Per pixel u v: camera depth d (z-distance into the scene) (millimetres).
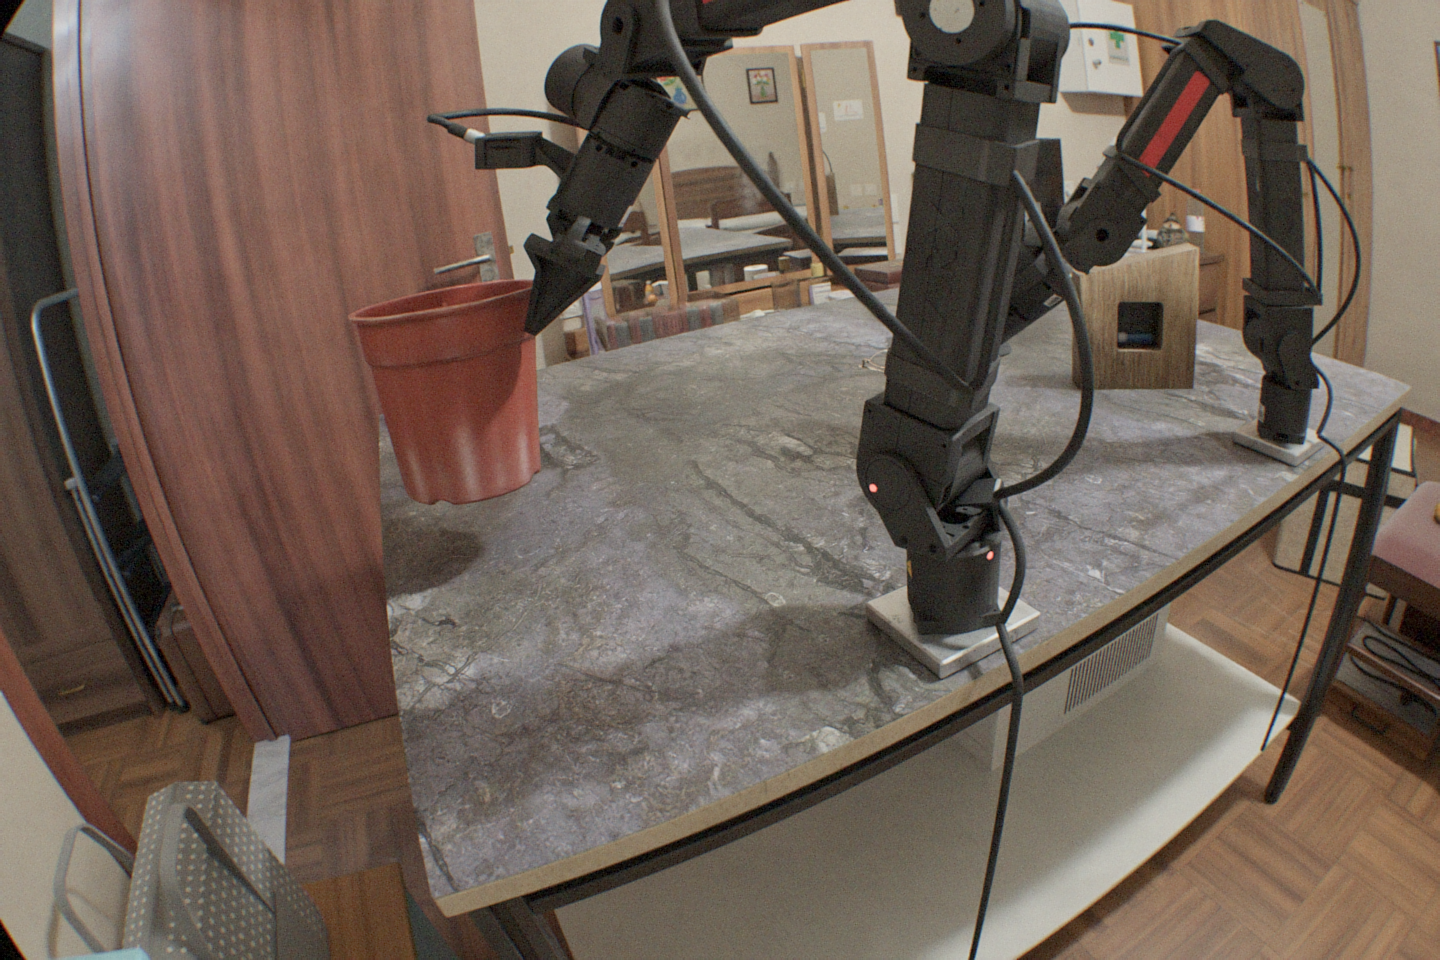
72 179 1038
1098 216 604
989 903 889
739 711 453
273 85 1163
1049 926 831
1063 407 834
